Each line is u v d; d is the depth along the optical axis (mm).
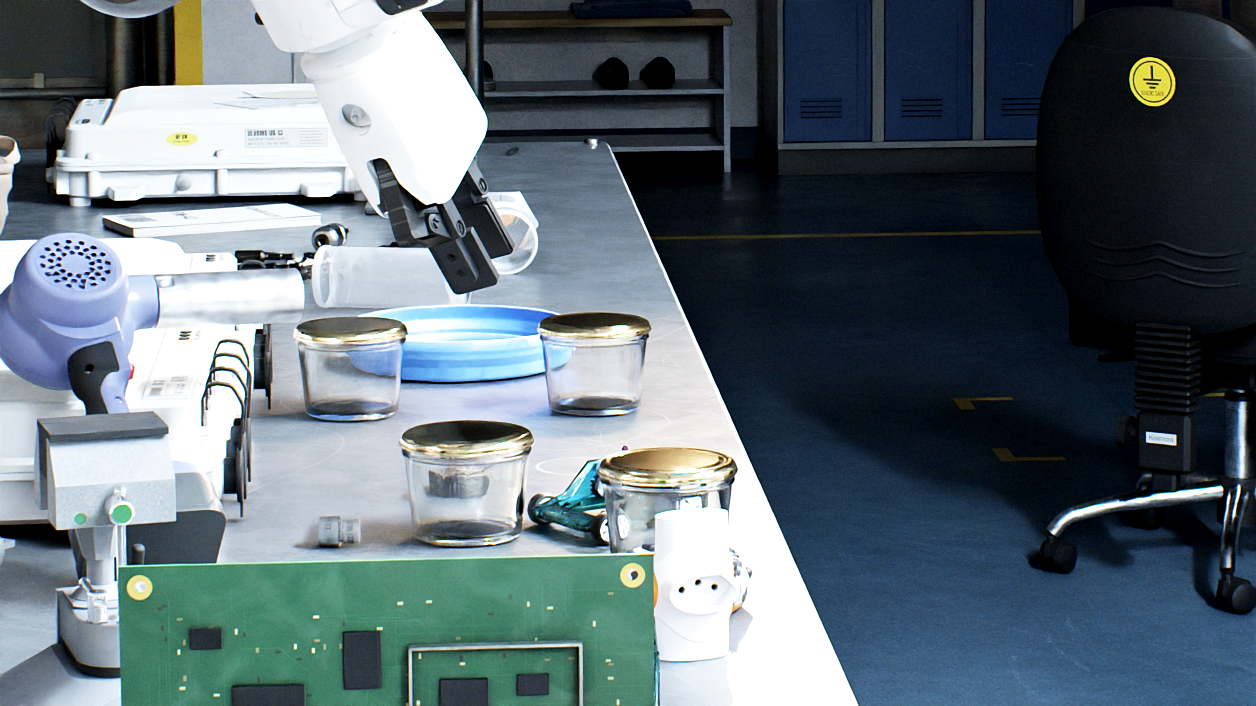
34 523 2335
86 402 2244
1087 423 7140
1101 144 5626
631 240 3638
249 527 2360
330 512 2403
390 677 1390
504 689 1395
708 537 2017
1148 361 5645
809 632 2083
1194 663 5337
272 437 2654
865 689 5203
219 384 2364
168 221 3720
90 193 3898
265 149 3922
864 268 9145
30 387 2337
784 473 6684
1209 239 5560
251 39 7659
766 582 2204
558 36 11322
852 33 10933
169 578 1378
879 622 5586
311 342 2701
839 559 6003
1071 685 5220
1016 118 10999
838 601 5720
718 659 2025
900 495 6492
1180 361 5613
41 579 2220
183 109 3926
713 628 2023
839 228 9856
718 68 11224
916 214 10124
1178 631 5523
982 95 10984
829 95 10948
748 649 2046
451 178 2206
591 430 2674
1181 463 5632
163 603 1379
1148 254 5614
